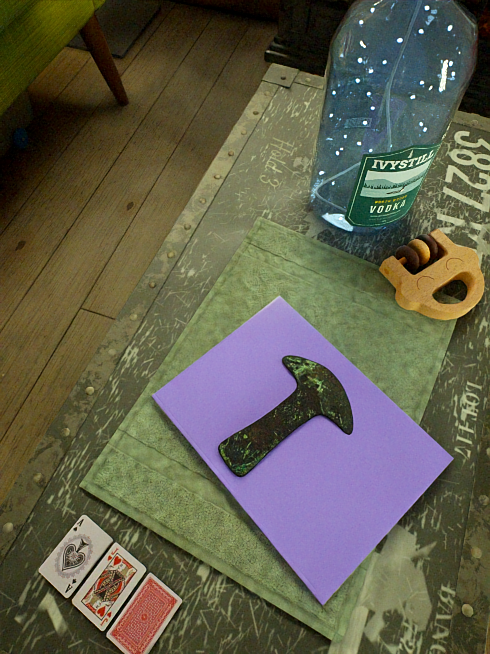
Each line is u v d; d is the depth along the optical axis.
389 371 0.448
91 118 1.101
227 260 0.516
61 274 0.888
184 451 0.412
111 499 0.393
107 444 0.415
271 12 1.258
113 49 1.209
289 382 0.432
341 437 0.408
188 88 1.154
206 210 0.549
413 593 0.363
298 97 0.649
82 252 0.913
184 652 0.345
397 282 0.482
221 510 0.388
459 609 0.357
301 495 0.385
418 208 0.552
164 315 0.483
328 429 0.411
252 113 0.631
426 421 0.429
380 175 0.440
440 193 0.563
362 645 0.347
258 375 0.436
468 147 0.601
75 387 0.443
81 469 0.409
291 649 0.346
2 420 0.752
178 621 0.355
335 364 0.441
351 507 0.380
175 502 0.391
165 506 0.390
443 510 0.392
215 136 1.071
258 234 0.528
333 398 0.421
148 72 1.185
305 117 0.629
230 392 0.428
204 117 1.102
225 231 0.536
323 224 0.540
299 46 0.955
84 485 0.398
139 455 0.410
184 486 0.398
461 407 0.435
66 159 1.036
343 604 0.356
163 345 0.466
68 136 1.072
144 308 0.485
